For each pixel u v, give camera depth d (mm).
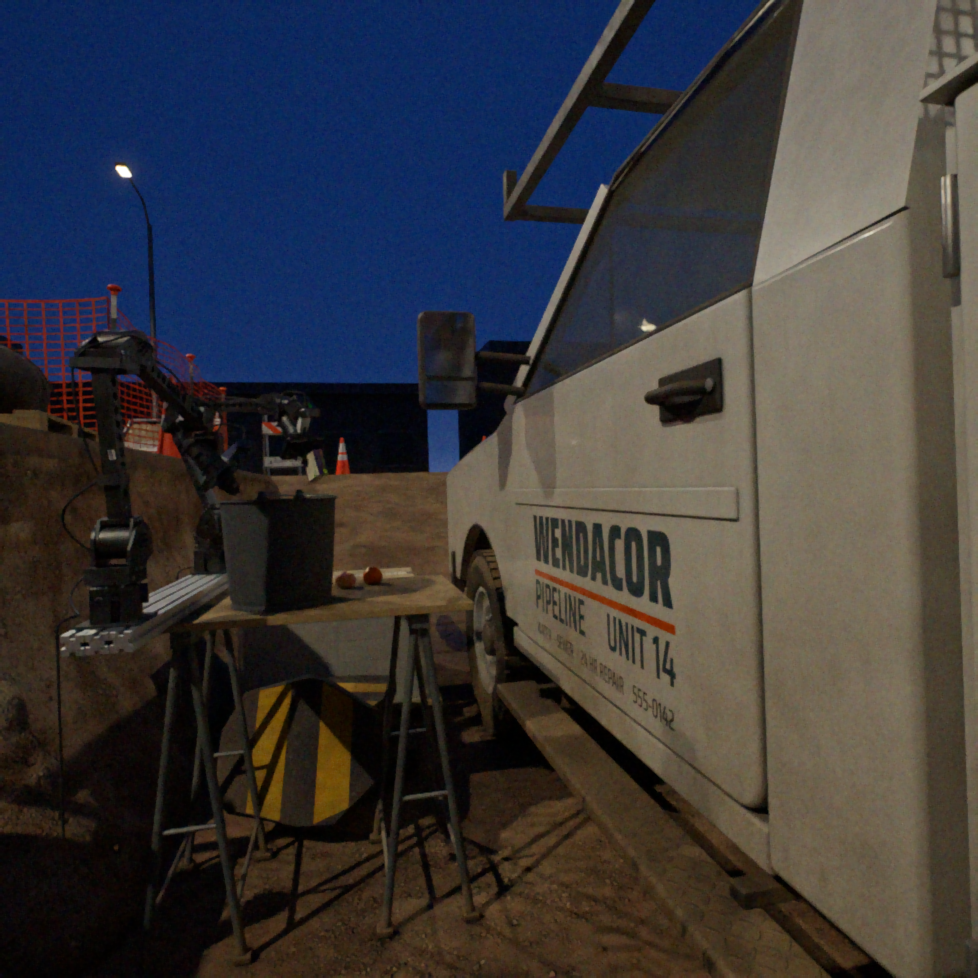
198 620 1423
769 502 869
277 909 1636
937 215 665
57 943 1444
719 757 1007
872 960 1400
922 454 659
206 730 1439
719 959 895
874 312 689
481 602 2942
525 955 1448
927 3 688
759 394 883
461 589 3390
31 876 1517
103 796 1814
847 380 729
